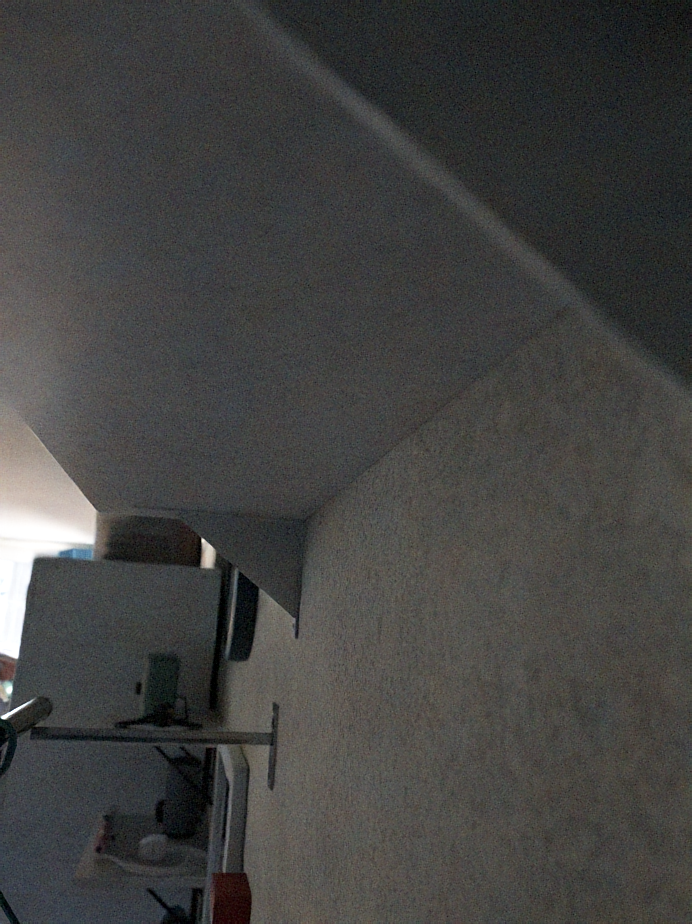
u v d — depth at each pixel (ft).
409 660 1.196
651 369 0.354
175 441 1.473
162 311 0.849
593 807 0.642
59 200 0.631
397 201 0.604
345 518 1.816
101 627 6.485
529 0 0.381
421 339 0.887
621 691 0.618
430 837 1.022
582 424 0.727
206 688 6.569
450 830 0.954
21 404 1.269
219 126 0.525
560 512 0.753
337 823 1.573
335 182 0.583
